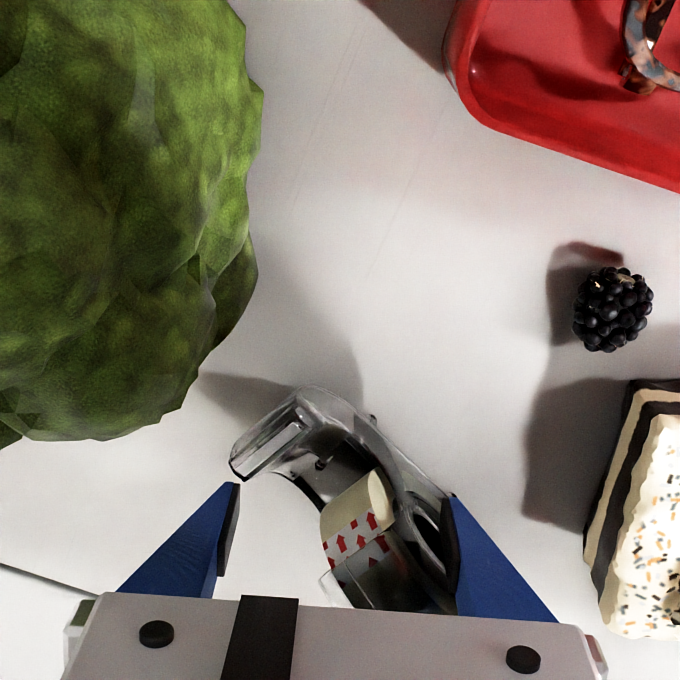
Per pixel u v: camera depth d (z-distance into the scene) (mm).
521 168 263
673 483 258
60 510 313
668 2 234
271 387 293
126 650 158
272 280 278
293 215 270
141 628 162
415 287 278
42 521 315
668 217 268
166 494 310
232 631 161
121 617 167
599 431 297
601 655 190
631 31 223
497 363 288
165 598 173
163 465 305
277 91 256
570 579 321
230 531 239
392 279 277
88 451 304
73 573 324
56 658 340
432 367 289
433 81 254
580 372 289
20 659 340
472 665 161
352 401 294
